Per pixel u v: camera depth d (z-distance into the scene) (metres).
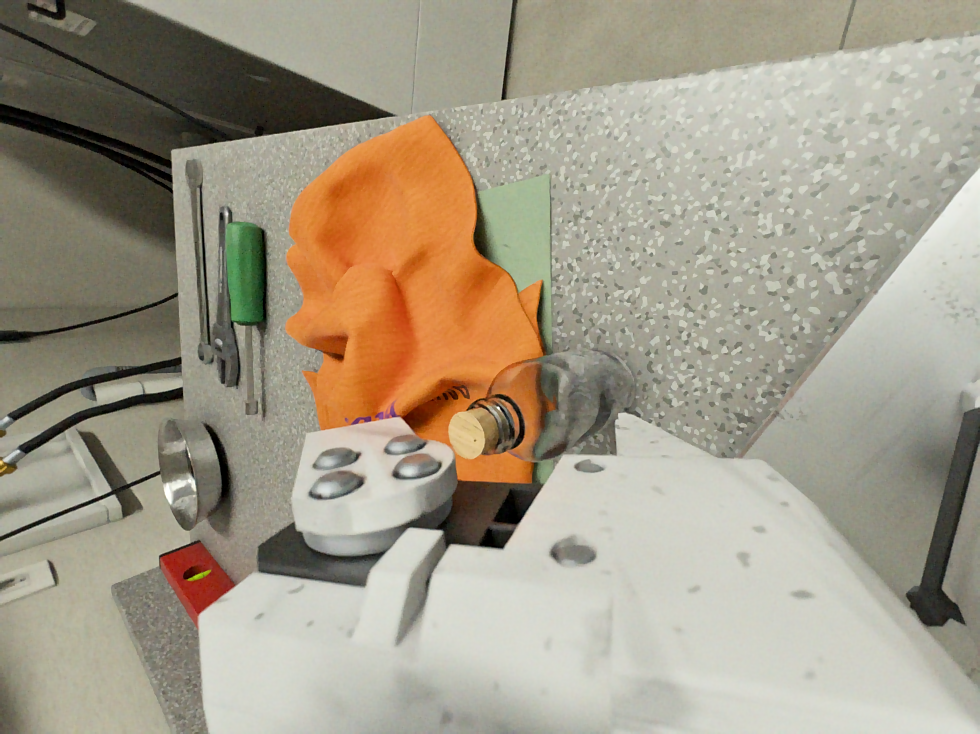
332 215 0.293
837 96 0.146
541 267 0.225
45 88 1.174
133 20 0.685
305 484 0.053
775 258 0.162
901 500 0.136
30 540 0.688
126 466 0.943
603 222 0.202
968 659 0.131
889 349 0.134
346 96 0.910
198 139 1.531
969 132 0.128
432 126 0.250
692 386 0.185
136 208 2.416
